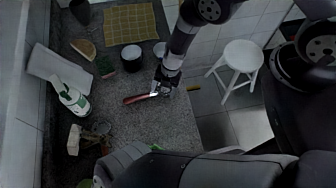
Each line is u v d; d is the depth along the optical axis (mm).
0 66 321
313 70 357
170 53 660
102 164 216
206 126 1741
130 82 902
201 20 467
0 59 327
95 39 1009
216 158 128
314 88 391
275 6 1440
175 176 134
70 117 833
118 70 930
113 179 201
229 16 414
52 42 913
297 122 382
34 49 740
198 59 1837
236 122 1755
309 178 77
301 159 87
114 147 779
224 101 1782
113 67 899
